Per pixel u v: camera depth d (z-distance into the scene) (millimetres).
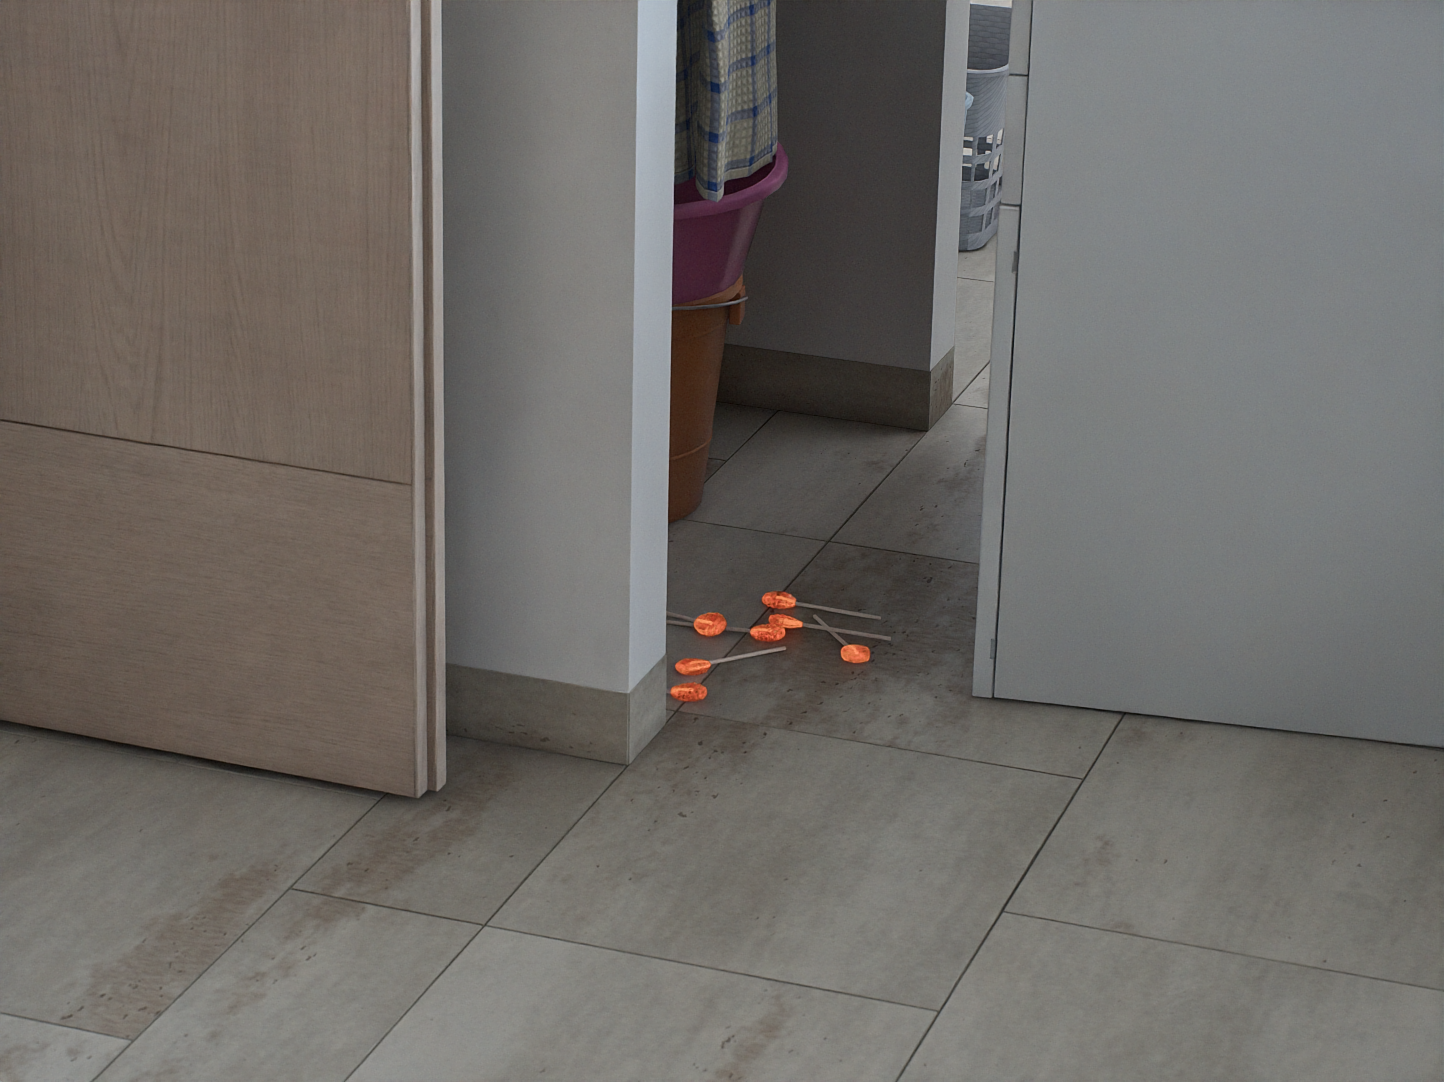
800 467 4307
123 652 3513
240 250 3317
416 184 3240
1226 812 3486
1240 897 3326
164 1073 2996
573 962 3185
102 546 3480
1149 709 3677
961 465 4325
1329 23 3394
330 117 3239
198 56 3264
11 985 3125
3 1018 3073
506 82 3347
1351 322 3491
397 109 3213
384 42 3195
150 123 3304
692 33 3654
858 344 4423
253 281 3323
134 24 3275
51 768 3517
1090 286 3534
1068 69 3463
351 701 3441
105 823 3412
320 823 3422
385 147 3230
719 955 3203
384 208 3251
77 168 3347
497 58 3342
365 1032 3065
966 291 4933
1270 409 3539
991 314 4845
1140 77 3451
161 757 3545
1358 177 3440
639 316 3401
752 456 4337
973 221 5218
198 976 3150
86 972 3149
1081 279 3533
